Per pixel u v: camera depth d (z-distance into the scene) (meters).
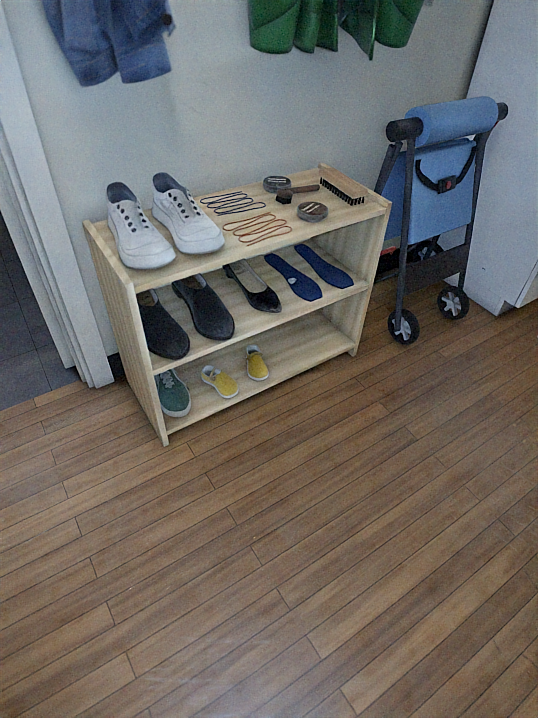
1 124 0.826
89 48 0.689
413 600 0.966
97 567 0.995
